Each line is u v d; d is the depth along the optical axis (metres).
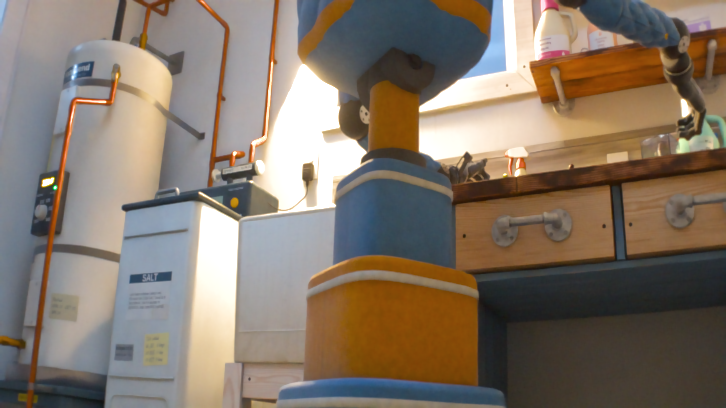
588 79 1.984
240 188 2.258
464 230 1.506
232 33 2.905
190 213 1.971
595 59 1.876
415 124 1.163
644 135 1.955
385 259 0.969
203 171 2.758
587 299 1.650
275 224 1.714
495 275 1.473
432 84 1.254
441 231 1.080
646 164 1.342
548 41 2.014
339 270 1.006
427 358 0.960
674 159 1.317
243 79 2.794
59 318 2.134
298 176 2.521
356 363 0.931
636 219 1.335
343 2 1.110
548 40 2.015
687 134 1.338
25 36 2.564
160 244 1.995
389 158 1.063
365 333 0.937
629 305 1.715
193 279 1.919
